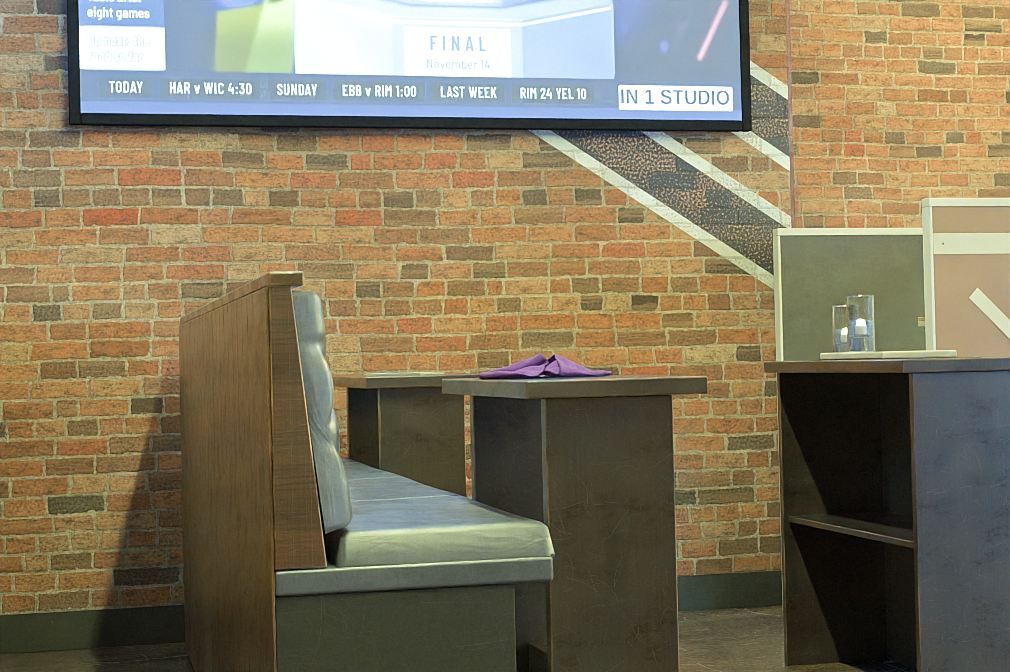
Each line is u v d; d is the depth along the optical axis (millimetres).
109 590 6692
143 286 6747
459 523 3677
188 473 6162
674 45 7234
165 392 6760
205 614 5444
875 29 8994
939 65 9080
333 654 3545
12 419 6616
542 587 4525
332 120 6865
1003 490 5057
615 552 3823
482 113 7025
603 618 3813
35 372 6641
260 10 6812
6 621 6591
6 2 6642
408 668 3583
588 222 7199
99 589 6683
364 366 6955
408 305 7004
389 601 3576
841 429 5996
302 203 6907
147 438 6739
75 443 6672
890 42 9014
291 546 3519
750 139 7383
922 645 4983
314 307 3553
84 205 6698
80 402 6680
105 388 6704
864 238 7266
